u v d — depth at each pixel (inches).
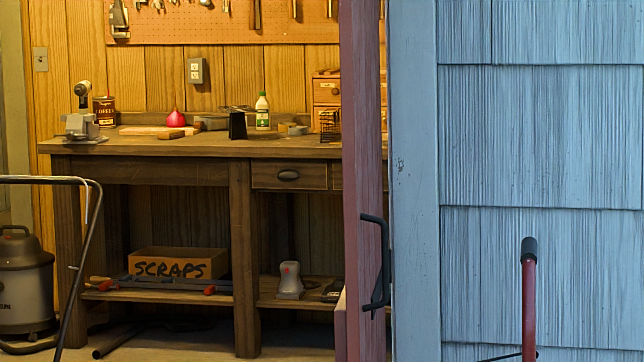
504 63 118.33
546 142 118.59
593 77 116.94
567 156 118.27
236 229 247.54
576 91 117.44
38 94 280.29
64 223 256.08
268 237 272.17
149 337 265.59
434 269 121.87
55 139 258.13
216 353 254.30
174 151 247.08
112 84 275.80
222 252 269.21
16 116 281.46
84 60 276.59
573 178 118.36
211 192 273.85
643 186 116.93
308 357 250.40
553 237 119.79
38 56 278.82
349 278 98.73
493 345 122.67
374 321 111.76
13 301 262.57
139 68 273.82
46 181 198.31
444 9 119.11
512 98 118.90
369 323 107.25
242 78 268.67
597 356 120.41
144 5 270.57
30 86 280.49
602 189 117.84
